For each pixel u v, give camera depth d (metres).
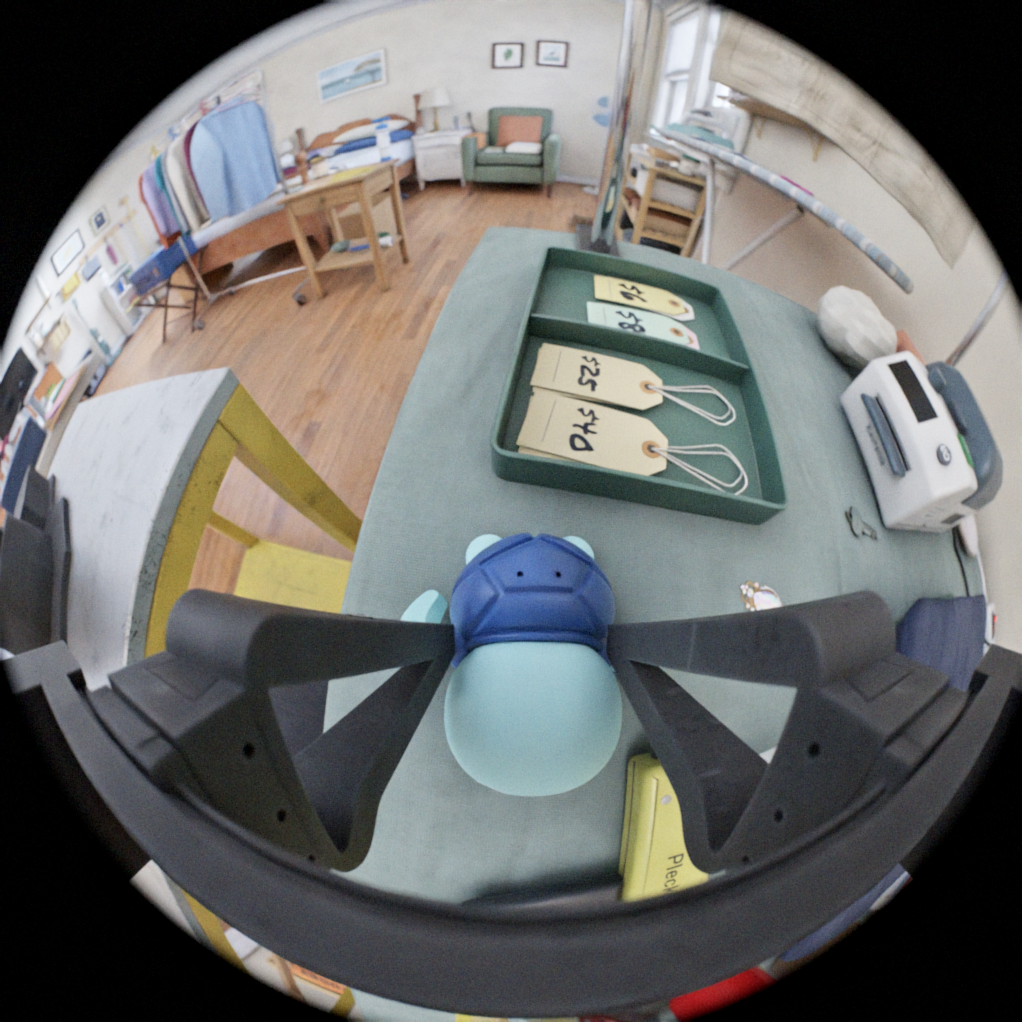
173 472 0.123
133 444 0.129
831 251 0.436
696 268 0.261
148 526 0.108
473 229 1.712
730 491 0.155
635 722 0.116
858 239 0.191
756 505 0.133
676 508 0.150
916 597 0.131
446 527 0.147
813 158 0.303
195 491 0.144
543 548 0.100
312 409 1.088
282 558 0.651
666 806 0.081
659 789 0.084
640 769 0.093
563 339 0.190
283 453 0.229
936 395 0.100
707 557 0.144
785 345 0.221
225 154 0.464
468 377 0.181
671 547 0.146
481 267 0.234
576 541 0.135
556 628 0.089
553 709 0.070
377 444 1.029
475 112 1.636
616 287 0.218
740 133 0.535
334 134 1.586
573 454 0.155
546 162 1.717
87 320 0.903
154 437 0.131
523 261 0.239
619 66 0.077
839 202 0.319
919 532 0.153
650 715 0.065
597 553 0.144
